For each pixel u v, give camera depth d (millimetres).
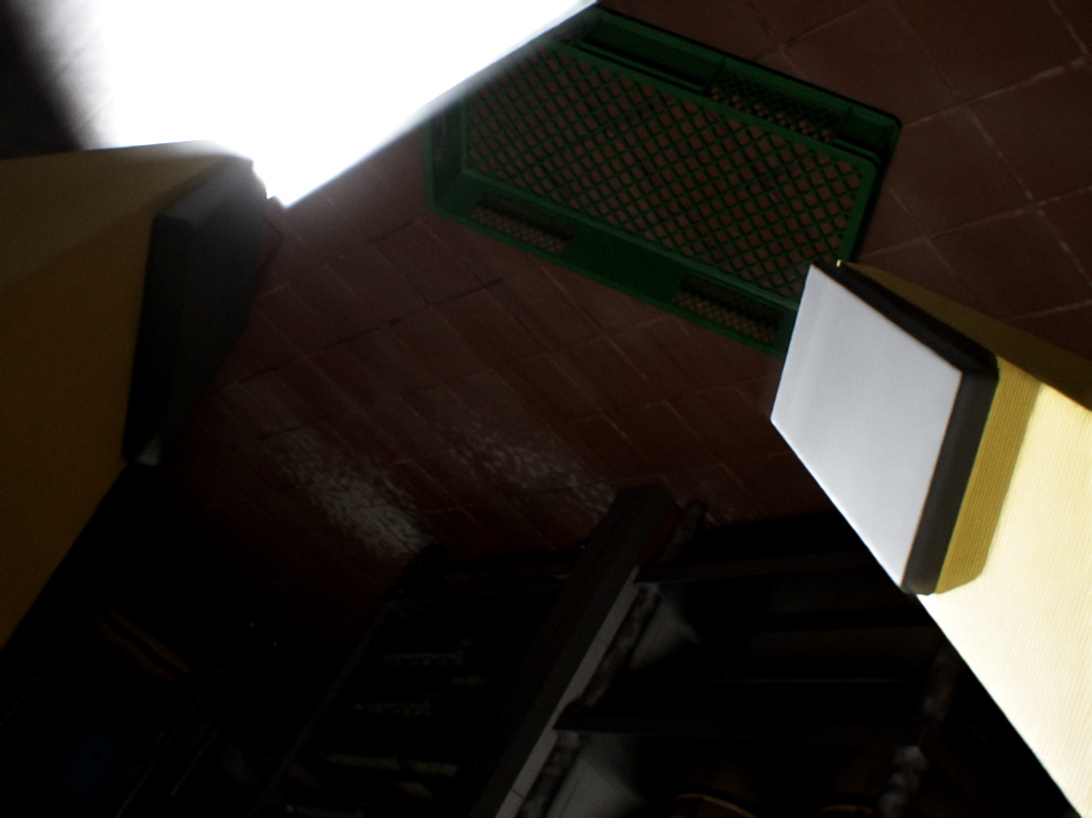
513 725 2243
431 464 2870
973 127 1566
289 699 4741
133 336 67
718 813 2067
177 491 3732
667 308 1943
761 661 2176
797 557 2111
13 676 4076
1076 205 1578
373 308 2510
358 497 3175
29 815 3692
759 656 2191
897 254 1777
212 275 76
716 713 2248
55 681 3815
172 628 4042
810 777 1885
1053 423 64
